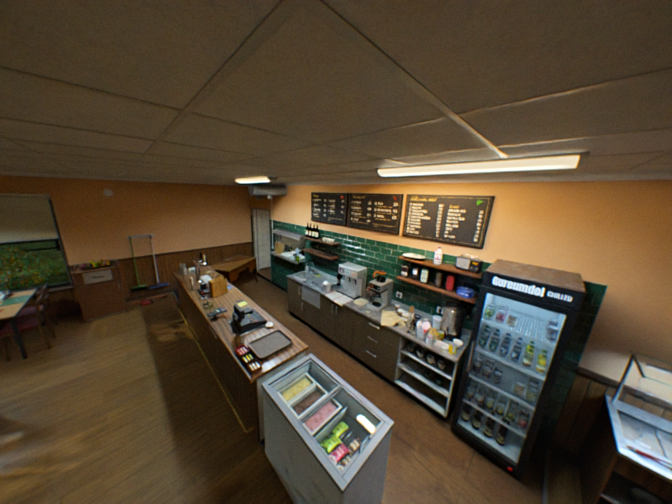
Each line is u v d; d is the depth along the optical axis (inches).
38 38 14.59
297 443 64.45
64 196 164.41
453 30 12.90
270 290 233.88
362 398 74.23
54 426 95.47
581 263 78.14
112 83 20.59
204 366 130.28
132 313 183.73
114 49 15.53
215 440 91.76
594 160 52.77
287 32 13.44
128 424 97.08
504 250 93.47
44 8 12.11
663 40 13.26
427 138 36.94
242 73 18.22
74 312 179.48
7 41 14.98
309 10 11.66
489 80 18.26
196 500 73.84
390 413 105.12
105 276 172.90
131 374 123.29
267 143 43.91
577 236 77.93
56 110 28.22
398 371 117.90
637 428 67.16
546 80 18.04
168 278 221.03
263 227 282.14
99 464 82.76
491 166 54.80
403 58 15.64
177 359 135.12
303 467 63.82
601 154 45.89
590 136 33.20
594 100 21.39
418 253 120.94
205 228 235.69
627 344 73.26
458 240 104.36
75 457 84.71
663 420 69.47
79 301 180.67
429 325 105.53
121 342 148.73
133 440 90.96
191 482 78.36
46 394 110.07
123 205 187.69
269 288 238.70
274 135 37.61
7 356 129.64
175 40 14.42
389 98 22.17
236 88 20.88
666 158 48.18
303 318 173.01
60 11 12.29
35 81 20.58
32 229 156.32
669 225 64.58
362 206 142.25
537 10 11.39
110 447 88.28
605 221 72.98
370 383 121.59
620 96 20.44
